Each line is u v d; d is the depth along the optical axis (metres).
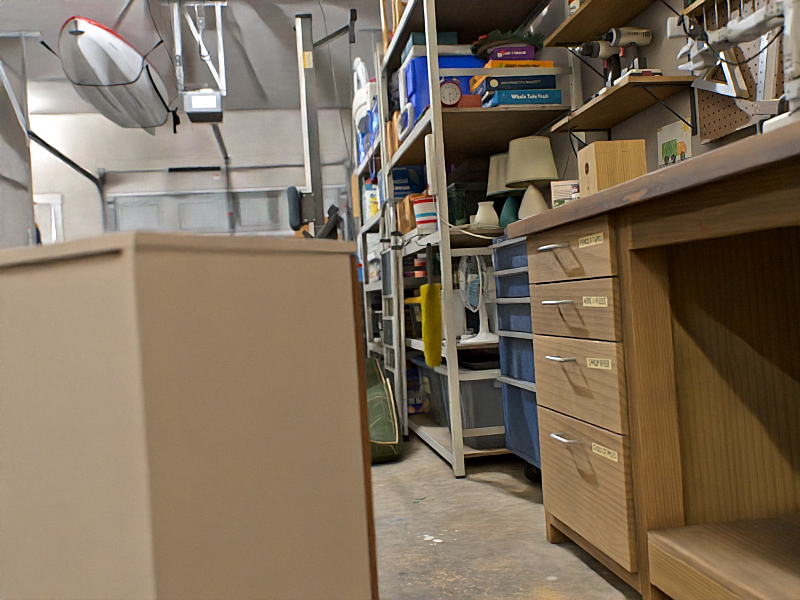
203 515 0.836
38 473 0.899
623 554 1.641
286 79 7.852
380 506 2.656
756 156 1.064
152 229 8.723
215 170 8.769
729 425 1.644
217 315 0.870
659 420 1.577
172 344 0.812
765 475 1.656
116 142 8.688
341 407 1.057
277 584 0.929
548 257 1.972
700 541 1.487
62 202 8.586
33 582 0.912
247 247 0.914
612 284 1.614
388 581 1.940
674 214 1.382
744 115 2.067
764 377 1.659
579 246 1.768
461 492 2.775
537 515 2.429
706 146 2.334
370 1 5.959
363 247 5.666
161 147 8.768
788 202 1.077
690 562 1.406
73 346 0.854
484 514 2.478
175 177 8.789
